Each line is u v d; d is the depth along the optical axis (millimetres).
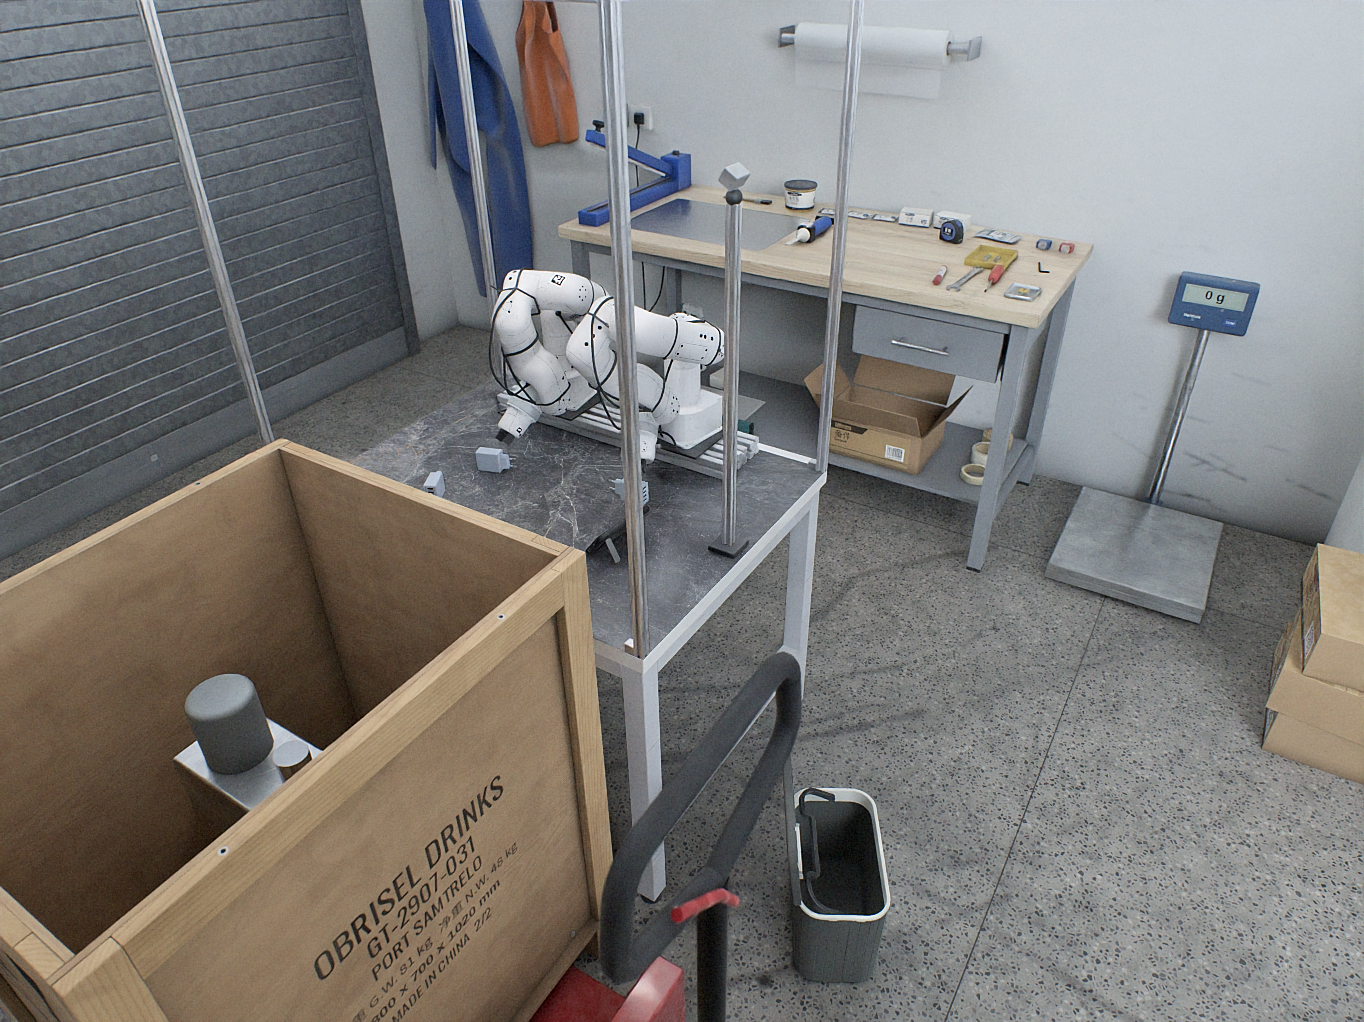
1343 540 2712
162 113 3109
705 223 3143
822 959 1782
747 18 3203
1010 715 2434
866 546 3075
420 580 1626
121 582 1481
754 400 3567
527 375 1999
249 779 1391
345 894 1164
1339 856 2054
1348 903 1956
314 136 3633
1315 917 1931
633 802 1827
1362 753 2183
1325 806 2169
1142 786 2231
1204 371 2962
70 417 3131
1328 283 2666
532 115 3734
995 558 3010
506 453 2167
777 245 2940
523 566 1445
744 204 3336
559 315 2139
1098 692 2499
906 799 2213
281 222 3620
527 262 4214
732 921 1954
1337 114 2470
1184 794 2209
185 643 1616
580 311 1983
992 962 1867
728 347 1607
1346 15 2361
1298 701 2207
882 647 2663
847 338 3592
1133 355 3057
